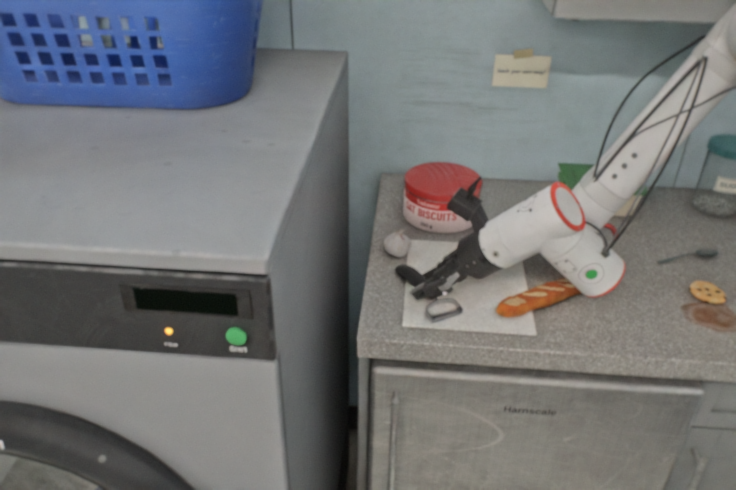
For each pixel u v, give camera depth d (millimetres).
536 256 1252
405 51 1401
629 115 1434
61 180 776
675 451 1113
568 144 1483
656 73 1380
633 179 988
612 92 1410
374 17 1368
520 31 1358
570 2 1037
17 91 976
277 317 708
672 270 1217
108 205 725
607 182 1001
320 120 957
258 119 953
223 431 784
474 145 1504
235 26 923
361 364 1121
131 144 869
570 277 982
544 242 940
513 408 1091
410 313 1088
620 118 1440
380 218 1369
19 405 775
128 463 786
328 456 1328
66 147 858
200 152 850
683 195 1478
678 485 1217
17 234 670
